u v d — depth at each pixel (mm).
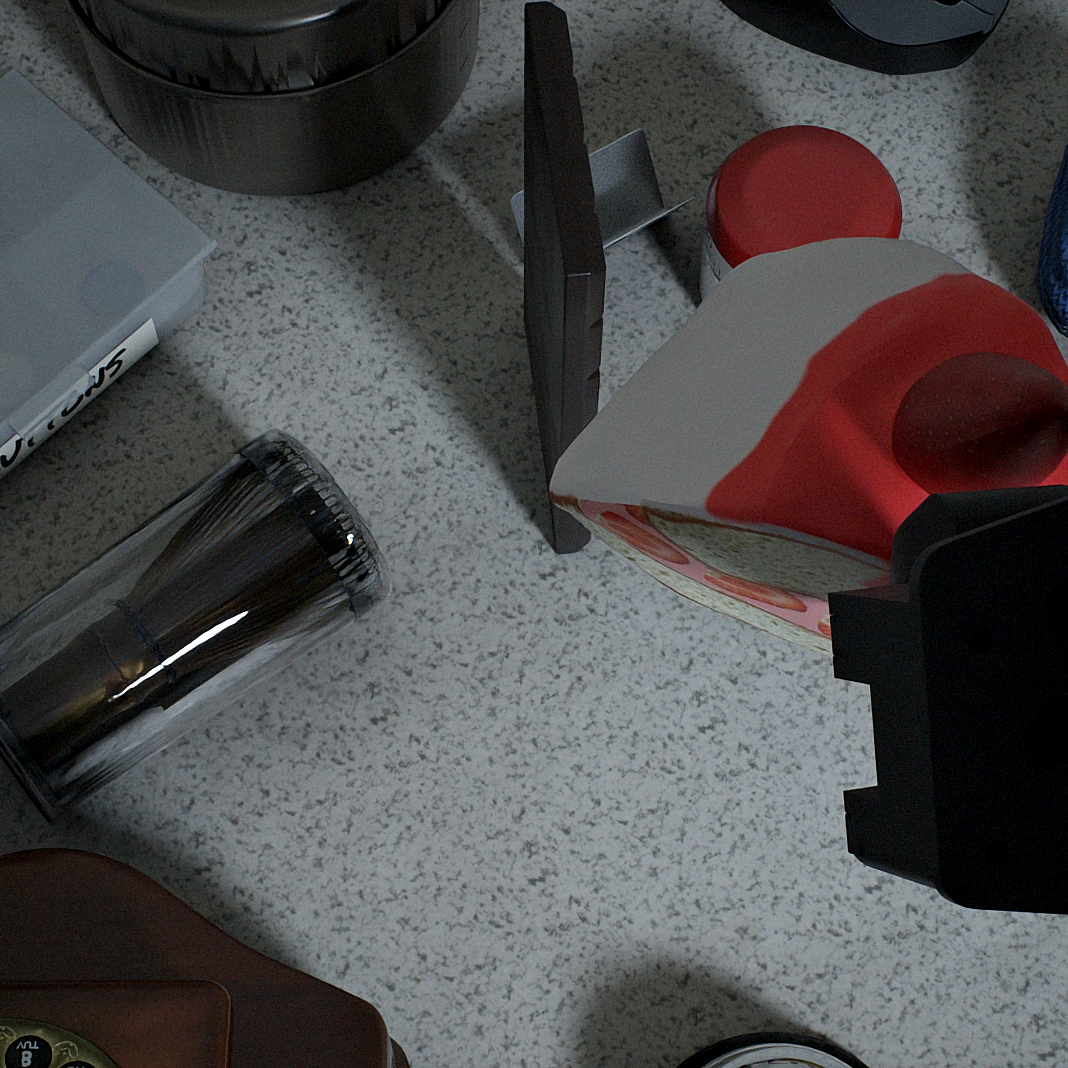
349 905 772
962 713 292
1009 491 342
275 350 852
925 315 408
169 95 825
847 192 803
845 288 426
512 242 869
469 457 835
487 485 831
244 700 800
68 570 820
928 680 290
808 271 438
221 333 855
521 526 824
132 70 820
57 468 835
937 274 420
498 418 841
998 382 372
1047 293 831
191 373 849
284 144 842
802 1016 757
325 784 789
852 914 770
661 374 442
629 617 811
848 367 405
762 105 891
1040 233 868
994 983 760
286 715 798
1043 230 841
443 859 778
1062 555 295
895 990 760
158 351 853
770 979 762
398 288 862
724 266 810
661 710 798
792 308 430
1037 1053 751
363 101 833
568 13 908
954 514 337
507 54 901
